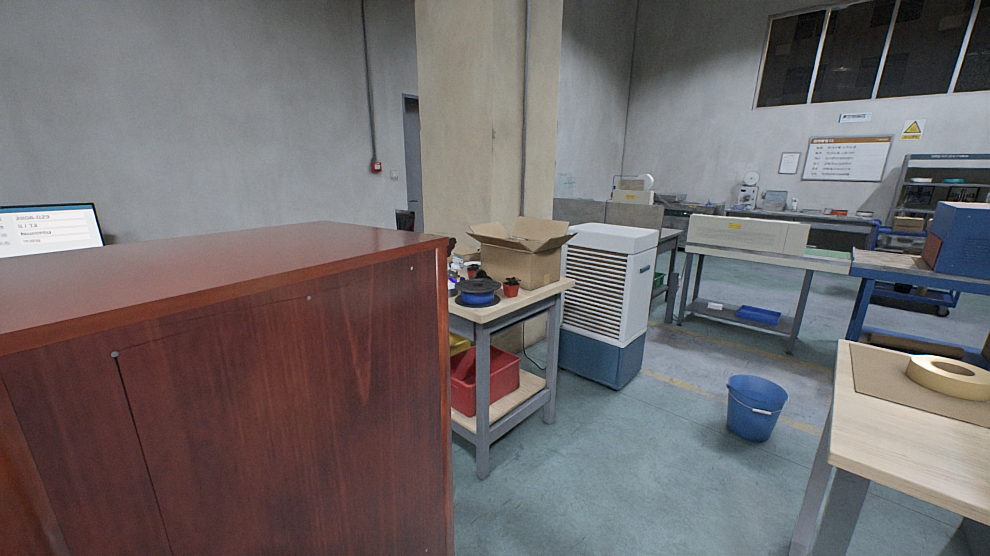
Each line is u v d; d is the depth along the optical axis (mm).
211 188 2954
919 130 5285
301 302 521
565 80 6064
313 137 3434
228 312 446
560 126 6200
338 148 3618
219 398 452
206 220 2969
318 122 3441
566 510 1654
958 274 2412
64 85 2321
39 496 339
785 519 1627
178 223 2846
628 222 3752
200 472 447
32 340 322
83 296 395
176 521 434
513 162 2572
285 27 3114
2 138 2190
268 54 3063
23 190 2281
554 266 1907
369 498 692
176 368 411
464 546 1490
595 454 1981
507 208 2616
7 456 320
